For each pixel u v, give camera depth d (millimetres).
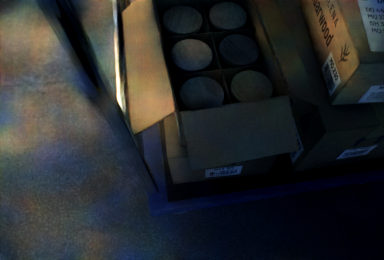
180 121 504
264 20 574
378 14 533
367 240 895
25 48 1049
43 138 920
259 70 584
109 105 339
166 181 728
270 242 863
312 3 642
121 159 919
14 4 1124
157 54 523
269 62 570
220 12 619
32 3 1135
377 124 591
